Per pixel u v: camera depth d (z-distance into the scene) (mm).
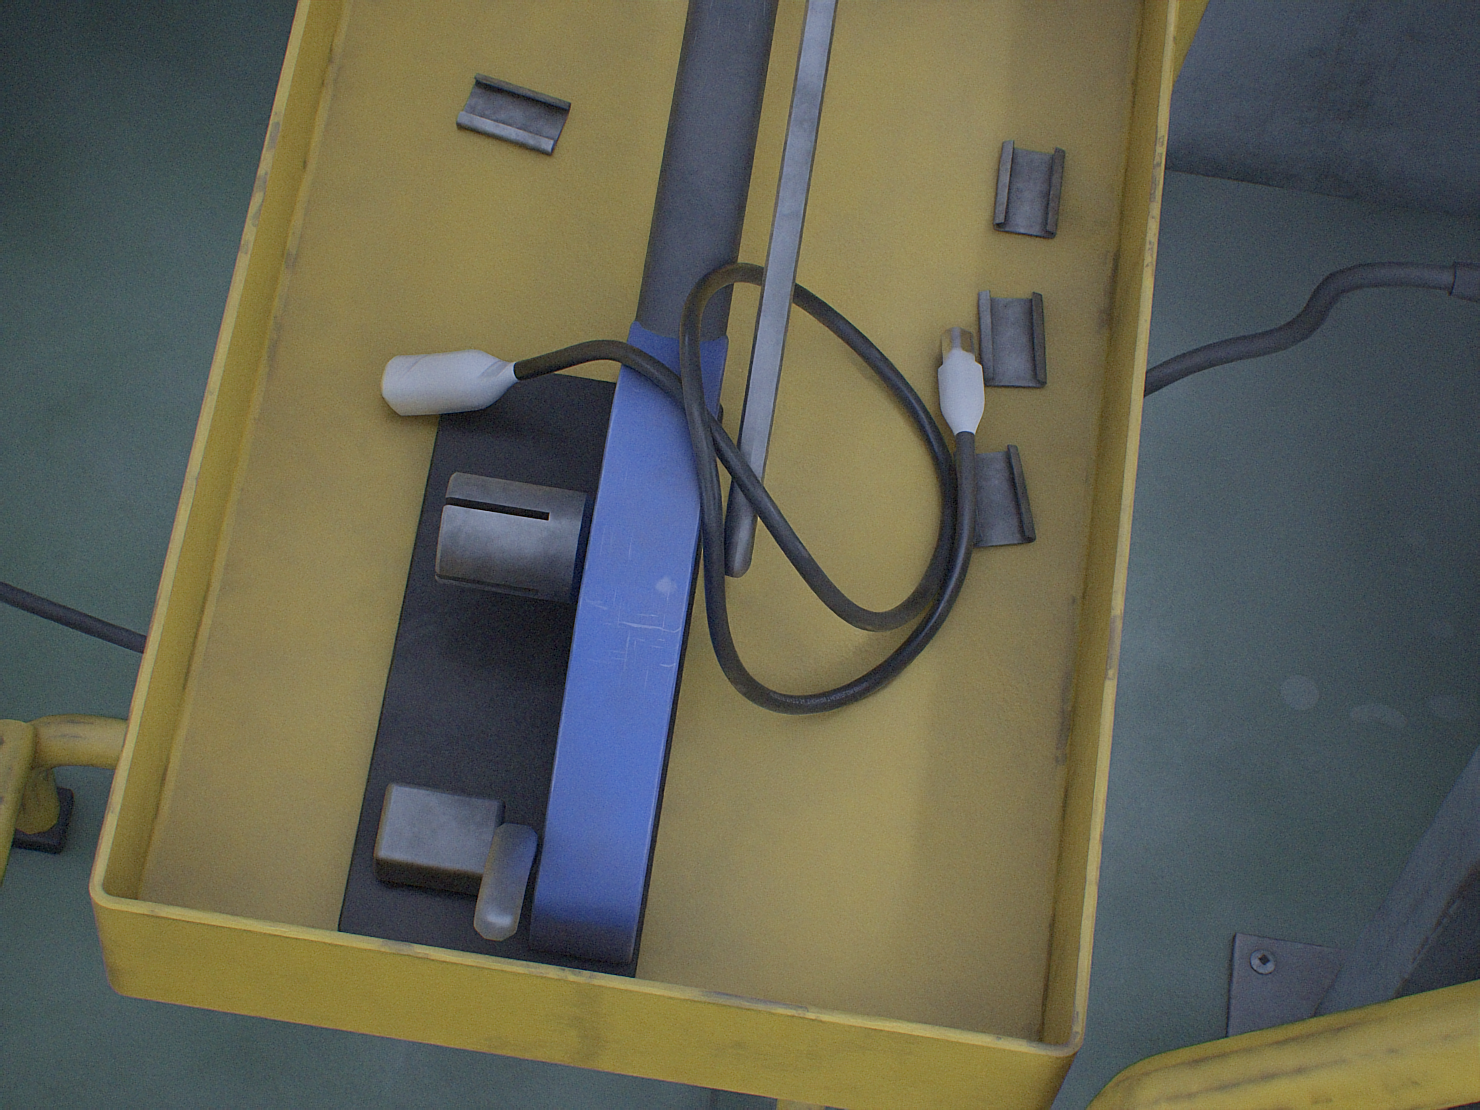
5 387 1906
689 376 874
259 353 961
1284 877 1837
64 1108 1725
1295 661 1896
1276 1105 777
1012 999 898
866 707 932
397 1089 1744
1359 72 1933
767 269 874
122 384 1913
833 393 975
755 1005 831
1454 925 1529
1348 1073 763
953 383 963
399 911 888
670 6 1031
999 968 901
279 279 975
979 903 909
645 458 874
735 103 948
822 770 923
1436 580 1926
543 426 956
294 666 923
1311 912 1829
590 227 994
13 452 1889
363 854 894
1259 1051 782
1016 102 1026
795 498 959
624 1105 1750
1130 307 952
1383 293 2009
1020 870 914
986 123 1021
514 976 833
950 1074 851
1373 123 1971
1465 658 1905
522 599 931
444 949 831
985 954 903
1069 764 926
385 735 910
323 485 949
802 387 975
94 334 1926
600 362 974
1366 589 1920
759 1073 867
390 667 919
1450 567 1930
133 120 1992
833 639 941
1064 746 931
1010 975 901
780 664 936
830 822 916
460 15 1023
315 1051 1749
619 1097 1752
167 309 1937
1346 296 2006
